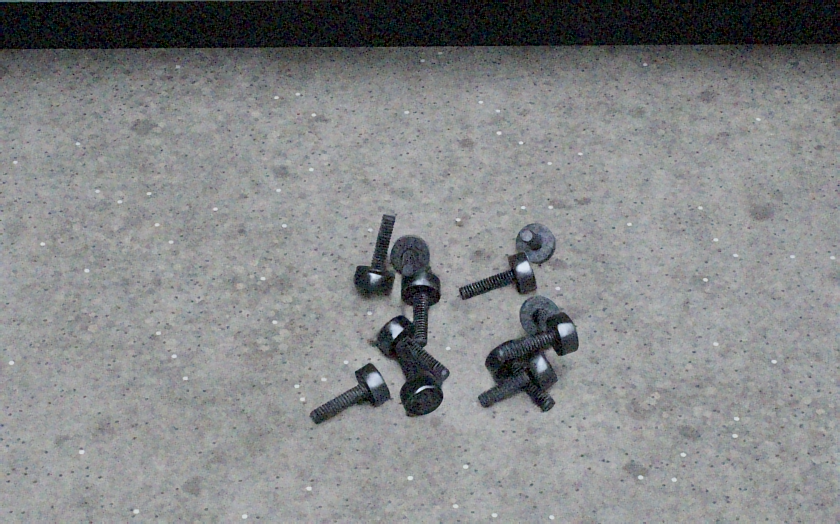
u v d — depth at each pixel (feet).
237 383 3.218
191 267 3.393
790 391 3.220
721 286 3.377
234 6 3.734
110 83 3.713
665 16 3.770
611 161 3.584
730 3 3.757
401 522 3.033
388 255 3.418
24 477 3.083
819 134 3.639
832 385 3.229
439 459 3.117
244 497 3.062
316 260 3.408
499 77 3.737
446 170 3.563
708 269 3.403
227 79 3.724
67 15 3.737
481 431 3.156
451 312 3.329
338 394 3.205
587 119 3.660
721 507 3.059
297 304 3.337
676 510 3.054
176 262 3.401
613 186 3.540
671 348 3.280
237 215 3.480
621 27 3.781
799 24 3.787
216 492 3.068
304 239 3.441
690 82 3.733
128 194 3.512
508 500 3.064
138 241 3.434
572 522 3.037
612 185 3.542
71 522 3.026
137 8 3.731
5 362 3.243
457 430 3.157
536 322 3.214
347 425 3.161
